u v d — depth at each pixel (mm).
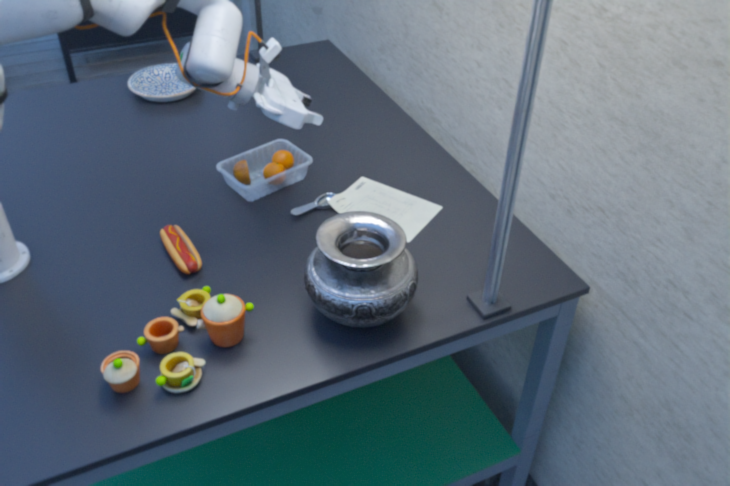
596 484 1583
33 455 1036
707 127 1061
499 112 1573
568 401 1605
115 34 3506
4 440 1055
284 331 1240
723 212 1073
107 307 1278
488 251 1421
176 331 1180
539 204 1518
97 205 1520
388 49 2025
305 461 1622
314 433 1682
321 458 1629
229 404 1114
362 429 1693
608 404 1466
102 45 3513
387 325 1255
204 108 1864
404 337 1233
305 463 1618
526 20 1402
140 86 1935
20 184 1577
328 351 1205
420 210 1525
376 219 1229
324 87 1970
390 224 1218
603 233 1345
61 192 1555
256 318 1263
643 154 1197
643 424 1376
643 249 1255
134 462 1085
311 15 2553
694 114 1077
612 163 1274
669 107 1119
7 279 1328
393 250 1162
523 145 1078
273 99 1239
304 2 2588
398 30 1936
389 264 1199
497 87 1556
